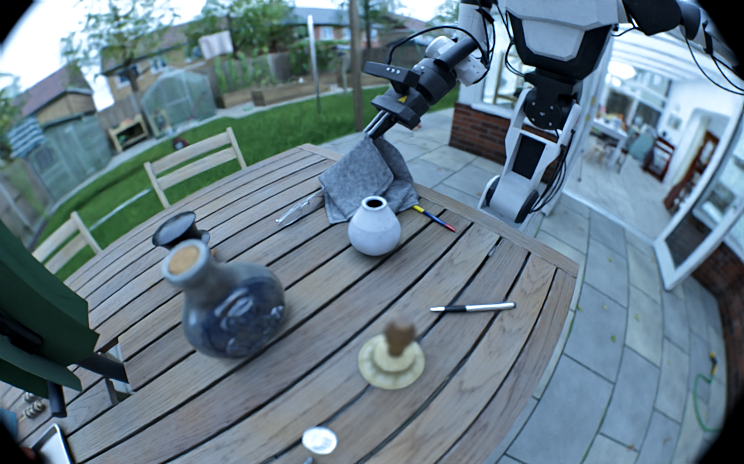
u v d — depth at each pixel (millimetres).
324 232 441
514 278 344
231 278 206
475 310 301
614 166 2594
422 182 1909
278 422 197
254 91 5145
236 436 174
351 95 5245
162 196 791
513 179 605
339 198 469
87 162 3134
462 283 344
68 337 118
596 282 1055
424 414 205
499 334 274
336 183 475
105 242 1419
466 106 2080
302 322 313
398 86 351
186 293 170
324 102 4612
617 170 2474
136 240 441
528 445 499
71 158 2683
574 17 176
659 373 469
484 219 456
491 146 2177
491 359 249
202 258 167
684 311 657
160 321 286
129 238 448
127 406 161
